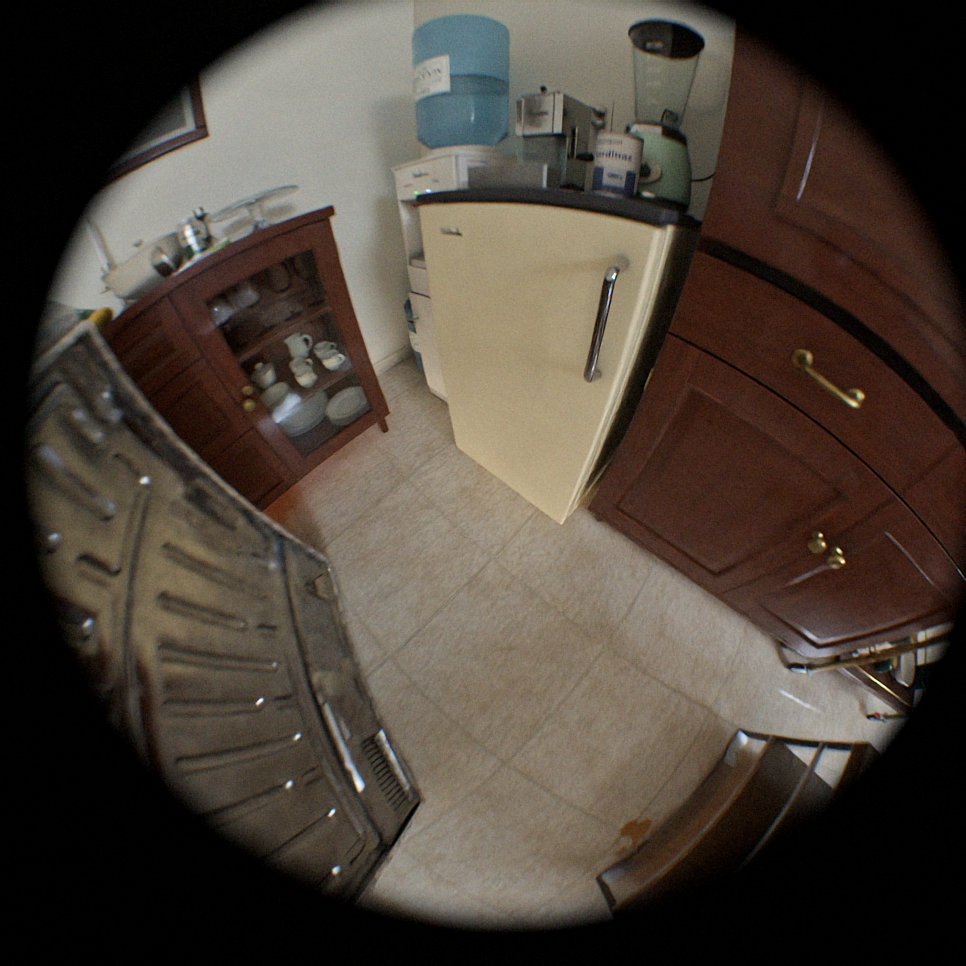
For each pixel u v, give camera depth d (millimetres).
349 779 237
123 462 152
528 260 370
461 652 625
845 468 229
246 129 287
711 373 342
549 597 727
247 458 628
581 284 343
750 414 326
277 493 766
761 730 363
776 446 319
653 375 418
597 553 808
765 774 205
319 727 277
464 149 474
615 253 282
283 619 386
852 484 226
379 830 172
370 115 531
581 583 750
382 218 894
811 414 248
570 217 284
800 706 363
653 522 627
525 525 873
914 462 128
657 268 296
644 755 409
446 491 948
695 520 523
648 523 648
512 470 826
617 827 268
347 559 775
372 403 938
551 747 454
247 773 102
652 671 567
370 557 786
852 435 206
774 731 344
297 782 149
